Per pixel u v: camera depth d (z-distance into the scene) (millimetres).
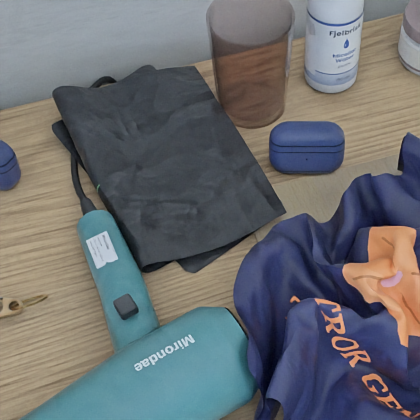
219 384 667
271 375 734
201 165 843
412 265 688
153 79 894
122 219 805
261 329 716
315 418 715
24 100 935
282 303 755
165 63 954
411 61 908
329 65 875
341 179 848
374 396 704
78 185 839
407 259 687
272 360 734
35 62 904
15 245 817
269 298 733
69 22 881
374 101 900
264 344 712
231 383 670
